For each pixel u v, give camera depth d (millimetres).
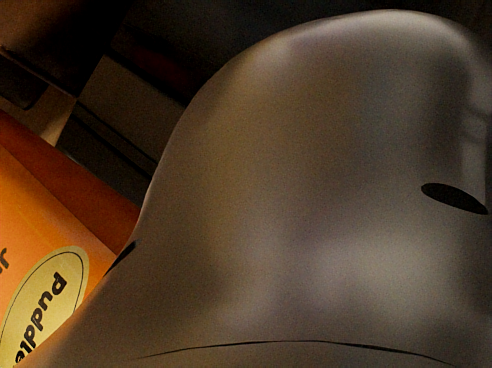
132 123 573
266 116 124
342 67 132
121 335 75
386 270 80
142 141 565
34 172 356
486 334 69
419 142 112
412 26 145
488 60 142
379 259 83
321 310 71
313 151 111
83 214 333
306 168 107
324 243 88
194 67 1179
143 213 122
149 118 566
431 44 139
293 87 129
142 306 81
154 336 73
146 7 1395
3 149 370
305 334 68
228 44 1497
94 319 83
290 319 70
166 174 126
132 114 575
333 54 137
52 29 420
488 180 109
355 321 69
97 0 428
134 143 569
